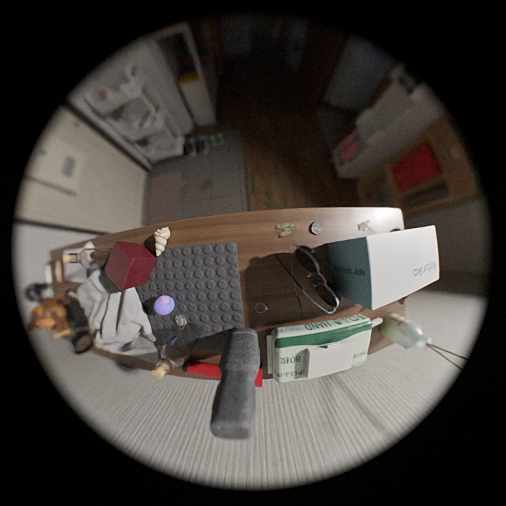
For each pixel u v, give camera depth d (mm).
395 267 117
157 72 438
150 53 310
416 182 528
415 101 232
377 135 499
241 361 123
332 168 1069
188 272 201
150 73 427
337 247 177
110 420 77
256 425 115
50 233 314
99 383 131
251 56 1189
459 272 379
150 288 201
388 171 693
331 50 453
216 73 1016
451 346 108
